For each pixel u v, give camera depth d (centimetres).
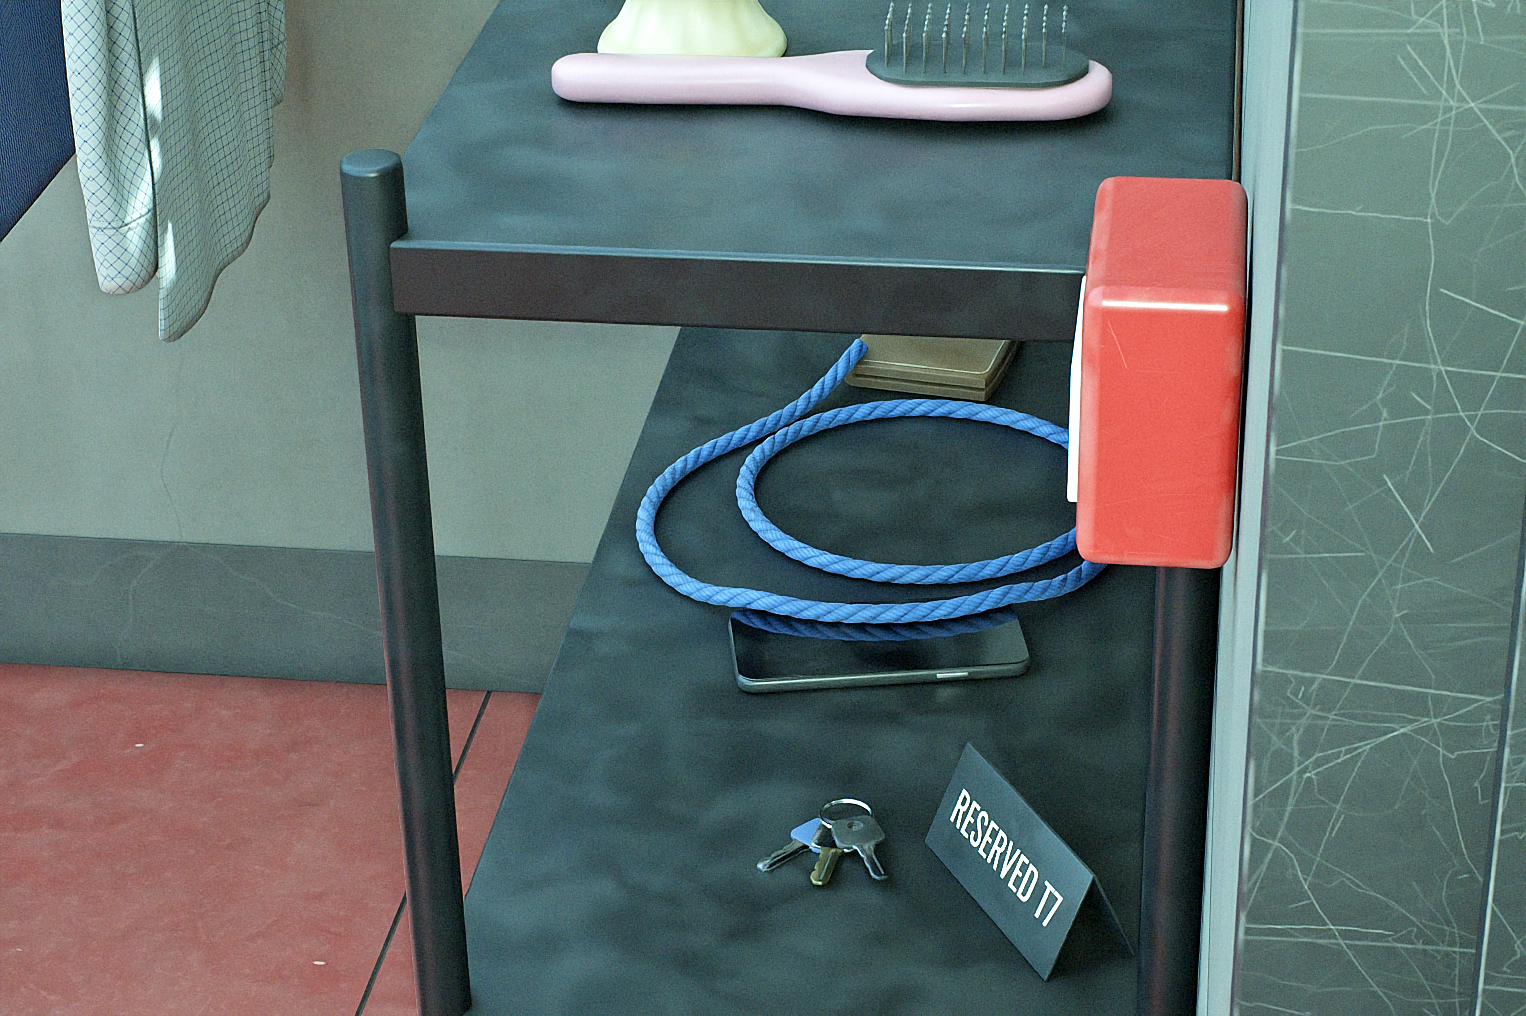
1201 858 129.0
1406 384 58.5
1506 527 59.7
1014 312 117.7
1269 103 77.3
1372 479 59.6
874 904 144.5
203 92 269.3
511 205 122.8
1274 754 62.8
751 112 130.8
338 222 307.9
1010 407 188.3
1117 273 87.7
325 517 324.5
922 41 132.1
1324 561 60.6
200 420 321.0
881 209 121.6
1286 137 58.0
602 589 170.3
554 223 121.1
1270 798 63.3
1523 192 56.4
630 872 147.1
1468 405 58.6
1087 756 154.9
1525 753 60.6
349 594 328.3
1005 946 141.5
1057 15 140.3
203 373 318.3
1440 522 59.8
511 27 140.4
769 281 118.5
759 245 118.9
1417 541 60.1
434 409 316.5
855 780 153.5
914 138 127.9
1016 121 129.3
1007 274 117.0
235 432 321.1
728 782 153.6
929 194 122.8
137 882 302.5
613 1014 137.8
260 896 300.1
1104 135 127.8
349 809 312.7
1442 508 59.7
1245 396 90.5
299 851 306.5
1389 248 57.3
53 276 315.3
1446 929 64.3
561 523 320.9
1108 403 88.2
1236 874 71.7
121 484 326.0
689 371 193.4
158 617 333.0
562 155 127.1
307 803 313.8
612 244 119.3
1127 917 143.2
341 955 291.6
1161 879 128.9
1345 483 59.7
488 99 132.7
